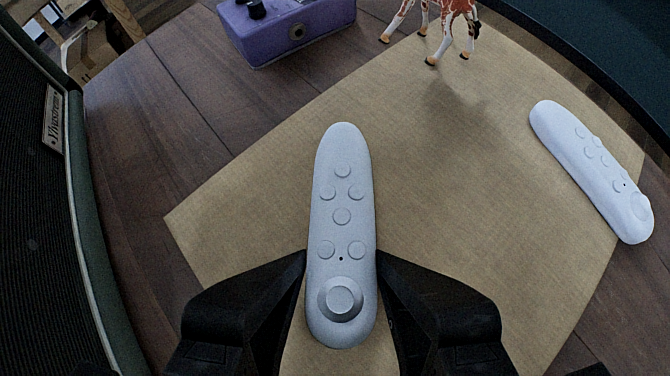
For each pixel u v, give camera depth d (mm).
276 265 110
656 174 154
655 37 688
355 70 206
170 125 207
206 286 150
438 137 177
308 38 220
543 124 159
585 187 146
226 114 205
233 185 174
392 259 117
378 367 127
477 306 66
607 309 124
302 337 136
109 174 194
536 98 185
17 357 57
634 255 133
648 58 782
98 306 119
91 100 236
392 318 105
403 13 182
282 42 208
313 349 133
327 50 225
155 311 149
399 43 216
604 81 1075
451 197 160
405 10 178
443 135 177
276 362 92
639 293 122
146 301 152
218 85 219
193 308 68
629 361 106
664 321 109
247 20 191
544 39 1243
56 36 1305
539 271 137
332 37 232
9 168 99
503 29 1309
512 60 203
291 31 201
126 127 212
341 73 212
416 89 194
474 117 181
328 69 215
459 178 164
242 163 180
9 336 59
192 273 158
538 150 167
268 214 165
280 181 173
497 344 60
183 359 59
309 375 127
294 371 129
